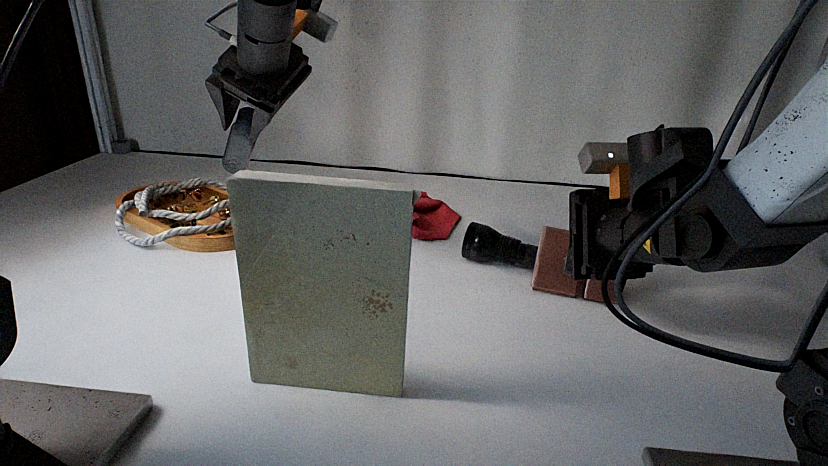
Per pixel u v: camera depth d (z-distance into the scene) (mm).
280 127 1127
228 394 467
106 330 543
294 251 419
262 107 565
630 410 479
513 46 1006
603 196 542
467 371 517
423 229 817
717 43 981
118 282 634
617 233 490
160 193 833
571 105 1055
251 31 503
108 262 679
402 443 427
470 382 502
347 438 428
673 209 363
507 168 1111
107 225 785
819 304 290
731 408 489
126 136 1157
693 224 379
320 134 1126
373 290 429
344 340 453
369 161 1149
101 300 595
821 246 878
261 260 426
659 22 970
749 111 1020
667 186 421
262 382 483
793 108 314
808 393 303
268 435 426
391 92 1077
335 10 1010
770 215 328
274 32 504
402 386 478
